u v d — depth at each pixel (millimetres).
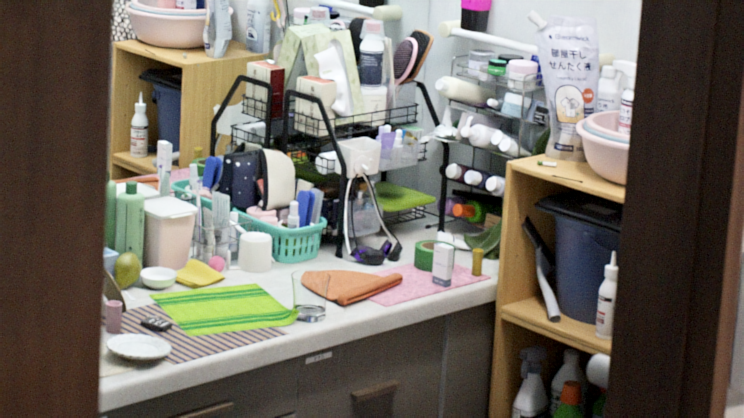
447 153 4132
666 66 2042
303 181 3994
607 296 3595
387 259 3949
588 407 3930
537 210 3828
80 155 1354
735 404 2168
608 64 3905
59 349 1372
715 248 2014
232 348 3338
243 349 3344
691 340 2051
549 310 3712
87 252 1375
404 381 3723
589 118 3675
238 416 3400
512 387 3872
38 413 1369
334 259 3931
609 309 3597
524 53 4141
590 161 3630
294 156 4055
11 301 1333
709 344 2031
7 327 1334
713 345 2026
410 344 3716
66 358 1379
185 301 3590
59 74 1328
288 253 3876
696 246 2034
